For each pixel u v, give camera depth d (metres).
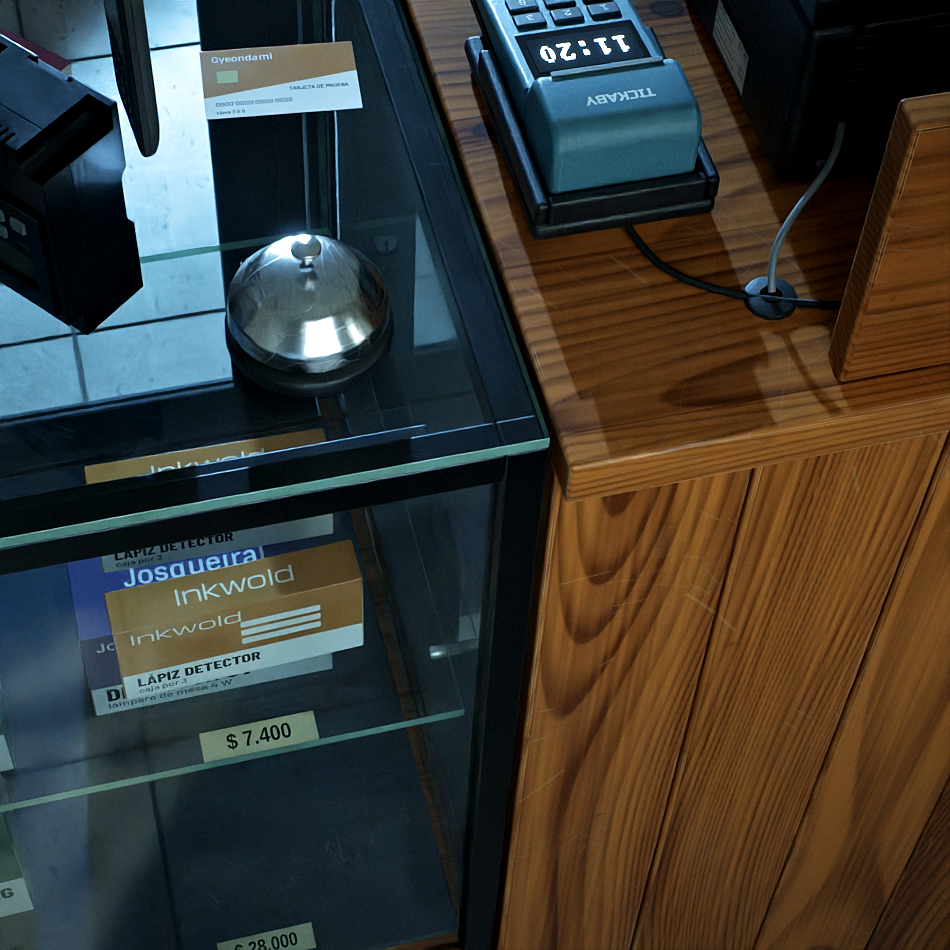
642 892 1.405
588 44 1.026
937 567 1.132
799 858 1.431
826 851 1.434
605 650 1.108
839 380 0.959
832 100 0.987
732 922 1.499
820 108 0.989
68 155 0.872
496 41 1.043
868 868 1.483
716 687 1.180
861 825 1.412
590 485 0.934
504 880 1.335
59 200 0.876
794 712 1.235
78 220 0.897
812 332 0.976
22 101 0.872
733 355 0.965
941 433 1.017
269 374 0.933
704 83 1.082
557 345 0.964
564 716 1.158
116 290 0.954
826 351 0.969
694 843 1.359
